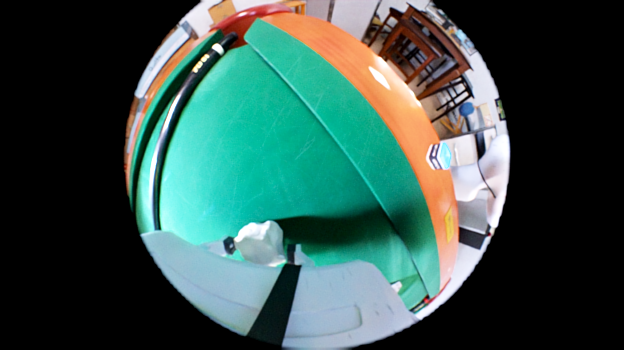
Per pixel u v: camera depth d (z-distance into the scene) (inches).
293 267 2.27
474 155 15.56
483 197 16.40
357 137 3.72
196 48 3.58
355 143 3.71
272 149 5.06
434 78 38.31
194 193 4.43
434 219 3.75
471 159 16.92
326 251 4.79
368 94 3.94
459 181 6.55
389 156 3.74
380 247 5.00
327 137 5.30
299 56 3.87
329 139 5.30
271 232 3.71
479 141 16.64
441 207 3.84
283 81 5.41
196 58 3.99
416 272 4.93
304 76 3.80
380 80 4.07
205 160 4.70
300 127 5.25
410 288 4.70
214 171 4.70
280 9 4.11
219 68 5.22
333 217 4.99
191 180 4.48
